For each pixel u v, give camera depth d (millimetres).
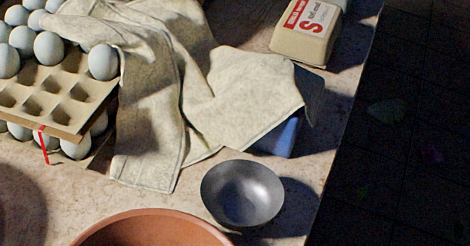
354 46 859
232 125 666
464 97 2026
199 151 695
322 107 762
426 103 1988
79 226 630
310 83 657
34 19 676
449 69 2135
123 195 659
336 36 817
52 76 659
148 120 688
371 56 2154
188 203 653
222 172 638
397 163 1789
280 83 618
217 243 549
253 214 635
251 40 857
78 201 652
